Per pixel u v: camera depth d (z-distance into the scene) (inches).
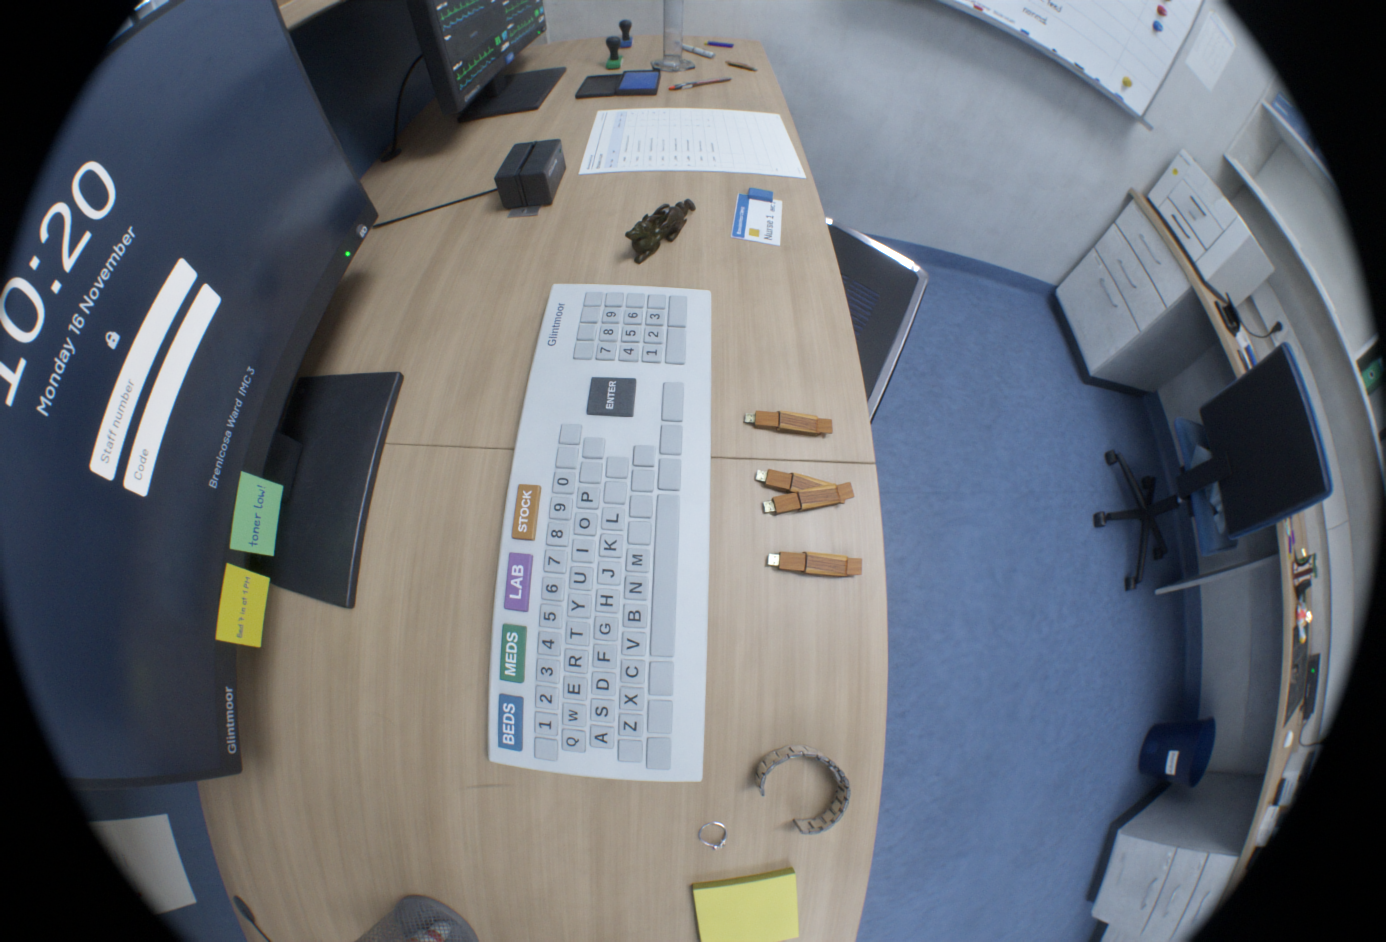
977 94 29.66
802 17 26.61
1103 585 39.00
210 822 5.39
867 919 24.81
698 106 21.89
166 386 5.14
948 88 30.29
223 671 6.26
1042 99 26.51
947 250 53.82
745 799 9.33
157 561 4.69
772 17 27.10
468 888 7.47
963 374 50.04
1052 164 34.18
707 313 14.51
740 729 10.15
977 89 29.06
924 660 36.94
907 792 31.40
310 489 11.67
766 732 10.12
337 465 12.06
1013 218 44.77
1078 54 18.37
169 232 4.11
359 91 16.23
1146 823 17.98
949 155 38.75
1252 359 17.49
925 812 30.21
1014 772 30.85
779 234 16.85
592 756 9.25
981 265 54.86
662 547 11.40
